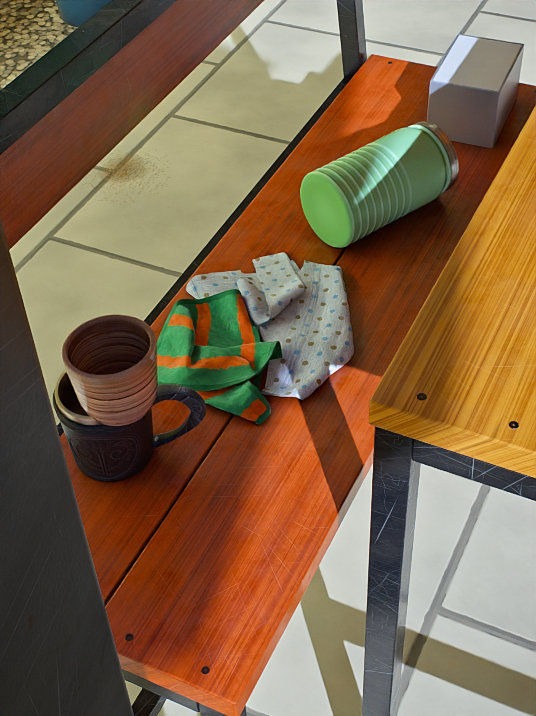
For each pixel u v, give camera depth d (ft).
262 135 7.819
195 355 3.977
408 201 4.420
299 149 5.025
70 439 3.506
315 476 3.593
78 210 7.235
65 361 3.160
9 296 1.241
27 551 1.451
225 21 4.318
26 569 1.463
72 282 6.686
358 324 4.131
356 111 5.247
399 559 3.041
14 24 9.223
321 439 3.712
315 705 4.578
